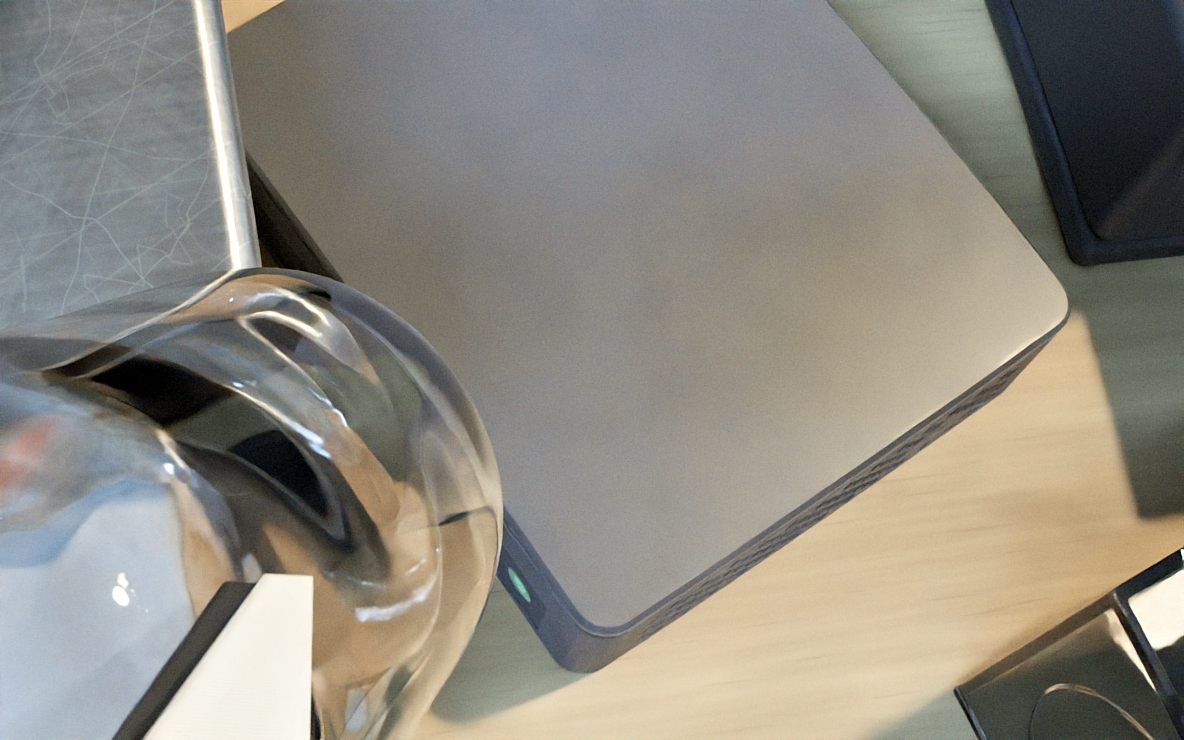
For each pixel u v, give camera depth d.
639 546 0.278
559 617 0.287
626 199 0.294
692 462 0.281
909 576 0.306
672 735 0.305
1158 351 0.309
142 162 0.231
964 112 0.328
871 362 0.281
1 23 0.240
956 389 0.277
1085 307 0.314
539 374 0.288
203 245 0.227
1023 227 0.320
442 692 0.313
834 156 0.291
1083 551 0.302
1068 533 0.303
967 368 0.278
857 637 0.305
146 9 0.238
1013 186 0.322
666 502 0.280
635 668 0.309
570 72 0.302
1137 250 0.302
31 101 0.236
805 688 0.304
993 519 0.306
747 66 0.298
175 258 0.227
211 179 0.229
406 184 0.300
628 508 0.280
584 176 0.296
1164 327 0.310
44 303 0.228
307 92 0.307
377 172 0.301
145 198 0.230
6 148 0.235
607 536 0.279
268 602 0.071
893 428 0.277
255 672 0.061
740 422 0.281
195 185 0.229
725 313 0.286
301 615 0.069
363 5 0.311
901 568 0.307
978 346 0.279
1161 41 0.256
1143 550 0.300
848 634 0.305
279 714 0.056
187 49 0.235
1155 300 0.312
